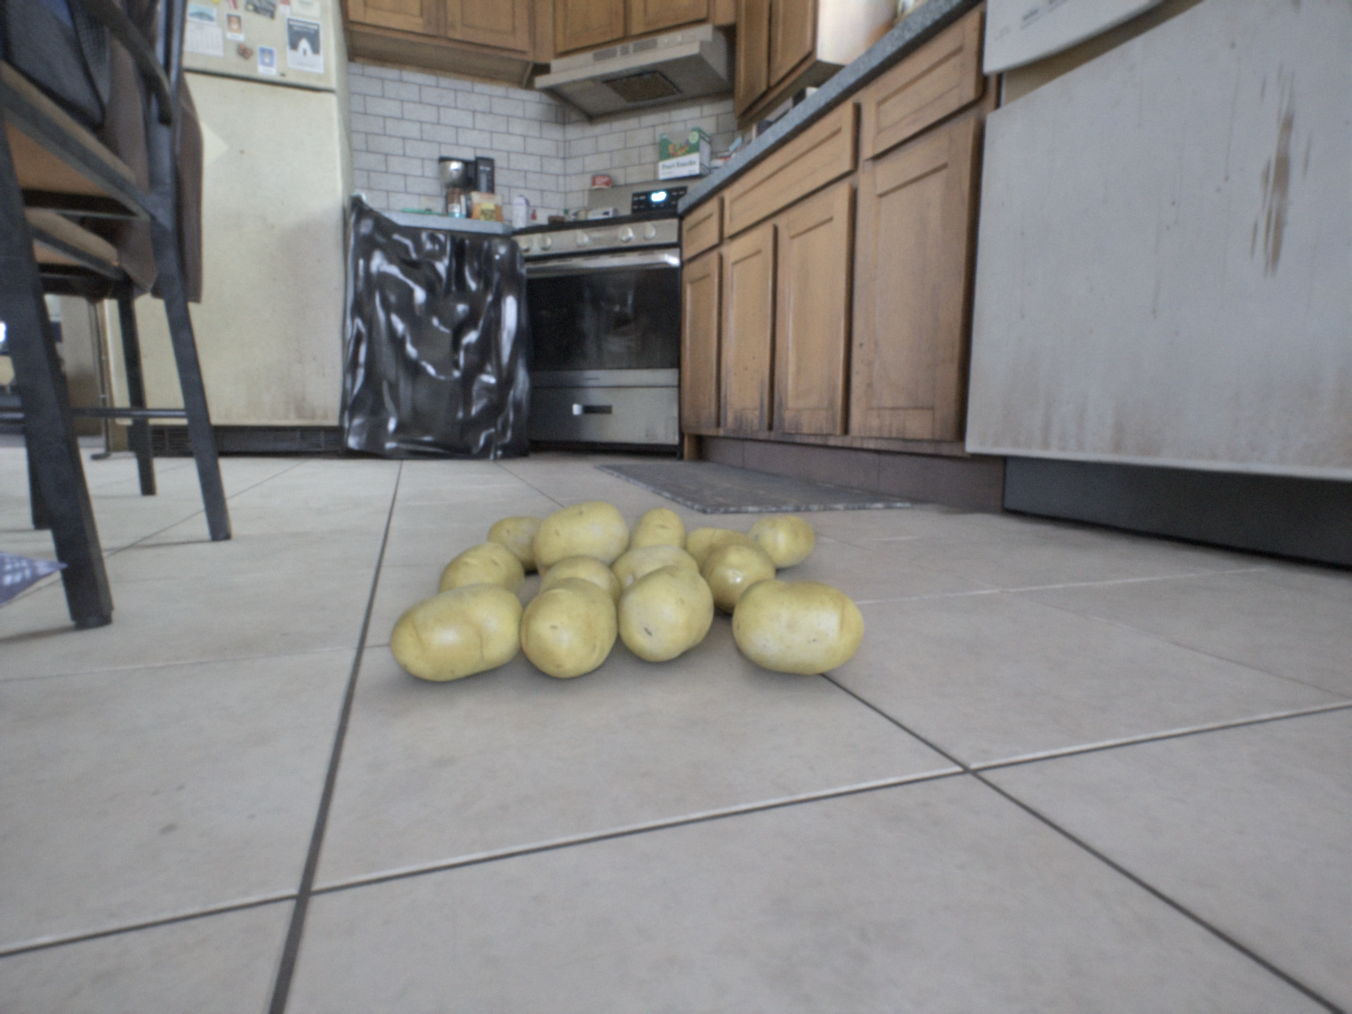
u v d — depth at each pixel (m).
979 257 1.271
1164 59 0.960
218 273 2.535
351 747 0.401
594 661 0.493
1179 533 1.054
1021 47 1.161
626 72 3.089
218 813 0.336
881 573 0.849
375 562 0.883
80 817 0.333
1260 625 0.656
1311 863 0.309
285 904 0.275
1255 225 0.863
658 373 2.803
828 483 1.933
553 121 3.608
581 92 3.285
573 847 0.311
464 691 0.481
